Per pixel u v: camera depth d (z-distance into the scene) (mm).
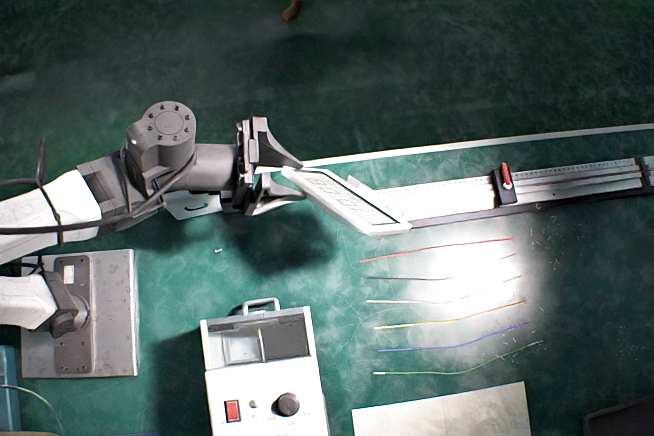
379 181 881
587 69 1859
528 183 869
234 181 590
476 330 820
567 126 1788
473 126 1771
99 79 1774
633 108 1824
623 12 1951
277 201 665
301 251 845
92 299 795
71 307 668
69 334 770
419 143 1746
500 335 819
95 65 1789
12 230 348
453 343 813
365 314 822
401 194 863
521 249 858
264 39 1835
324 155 1722
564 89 1829
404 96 1791
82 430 753
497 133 1768
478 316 826
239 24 1849
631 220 880
